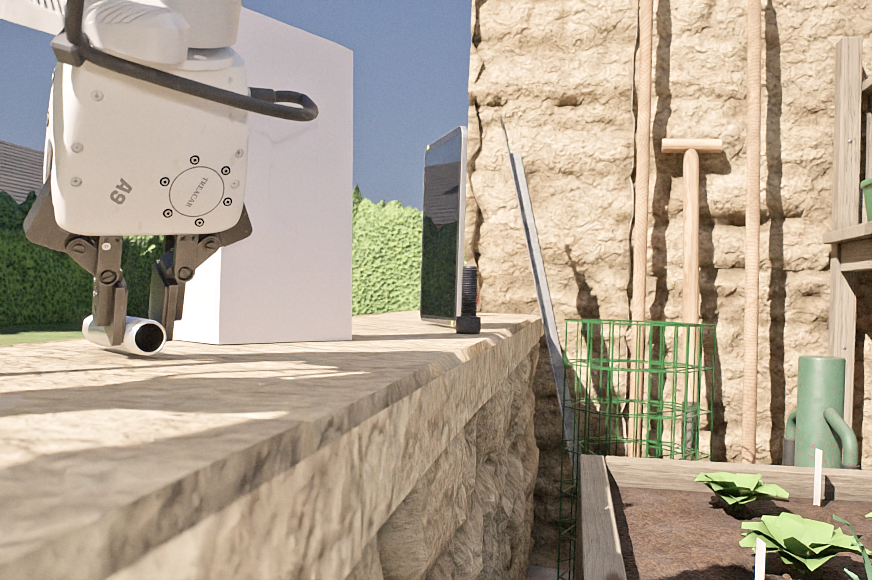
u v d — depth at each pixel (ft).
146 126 1.325
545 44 6.352
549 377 6.341
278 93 1.495
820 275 6.036
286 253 2.122
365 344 2.171
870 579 2.026
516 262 6.397
